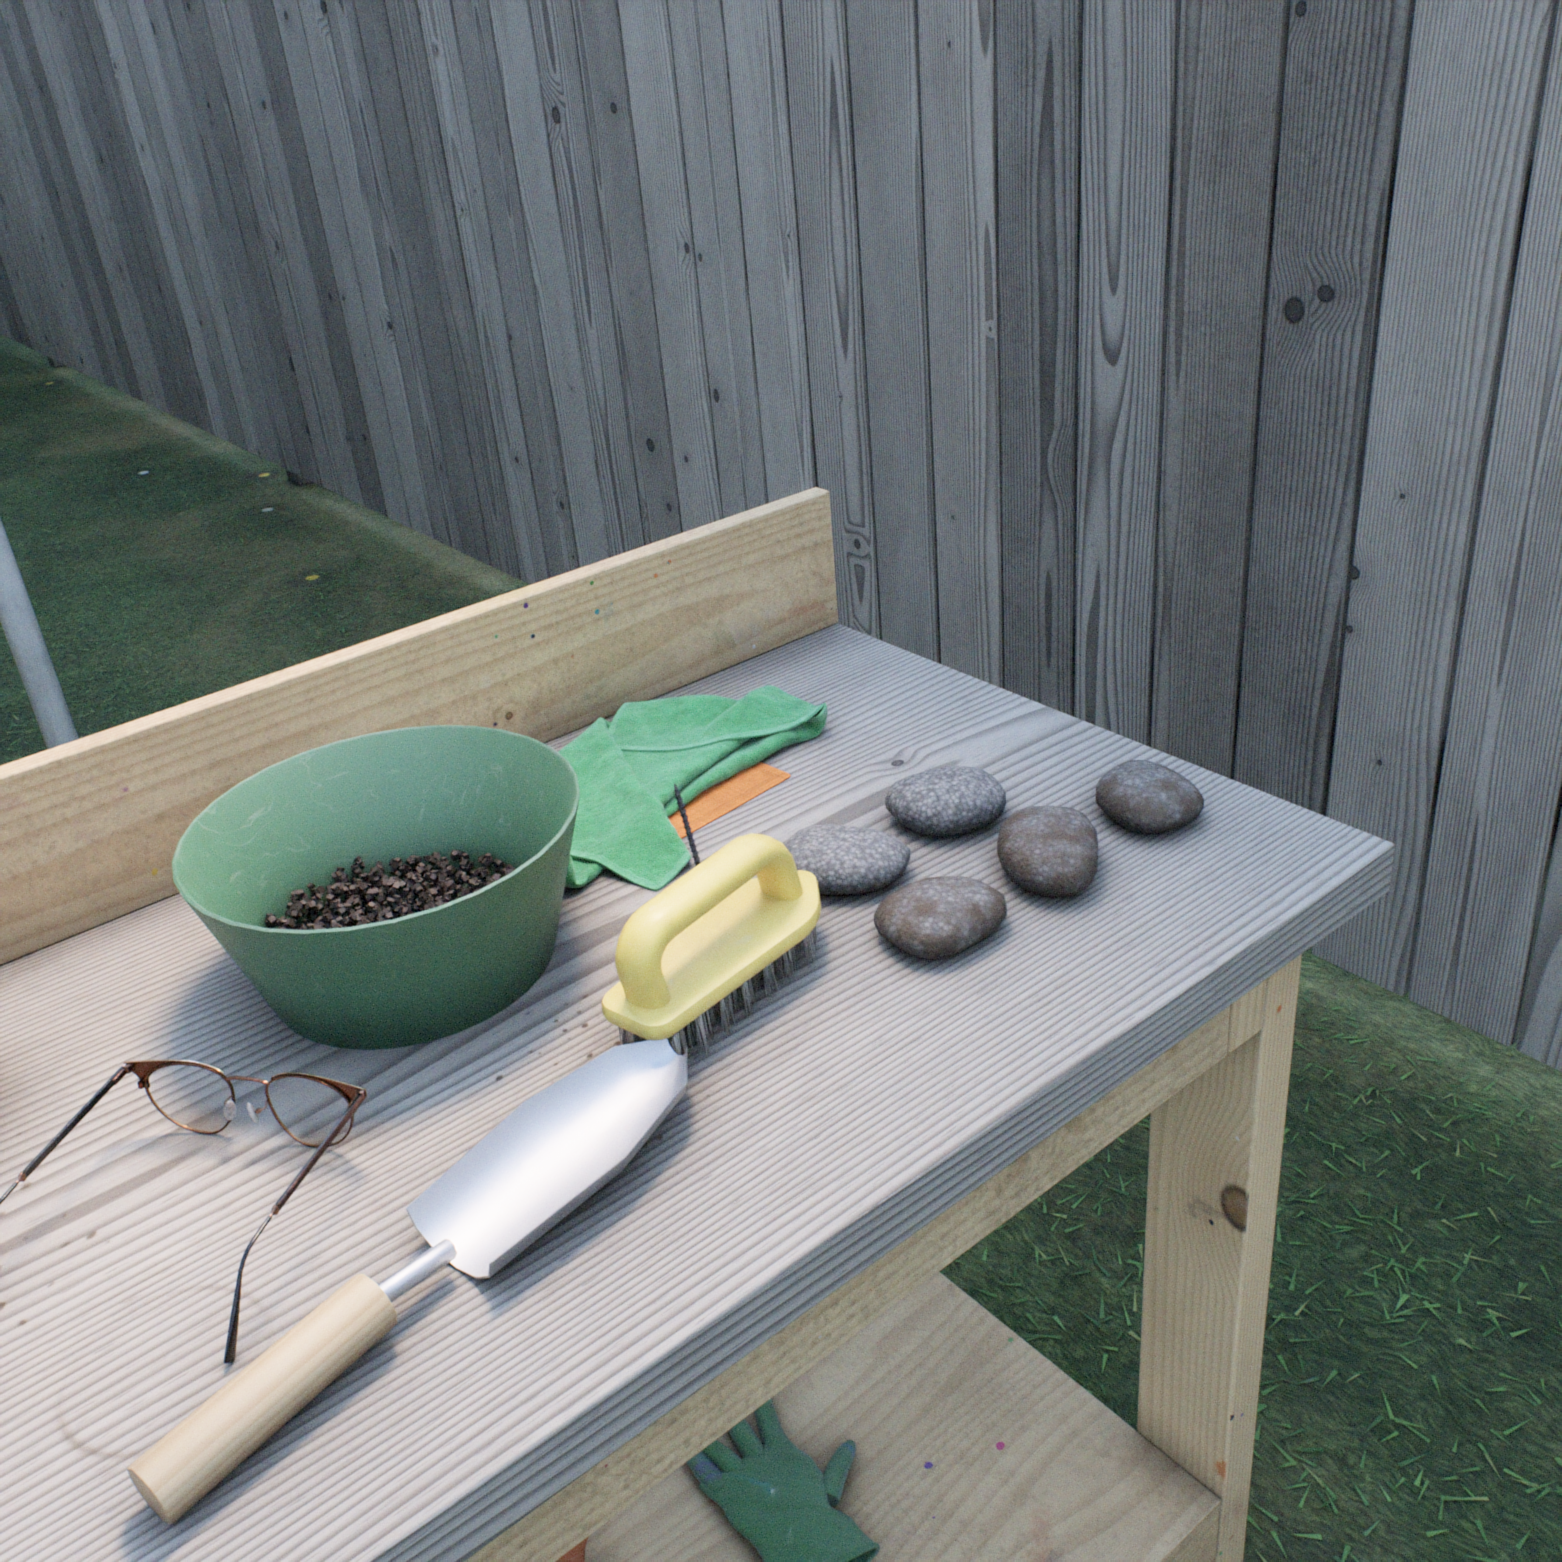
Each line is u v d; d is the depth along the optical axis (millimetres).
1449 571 1722
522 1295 672
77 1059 850
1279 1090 1026
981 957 865
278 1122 769
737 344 2616
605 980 875
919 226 2175
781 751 1107
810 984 856
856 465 2482
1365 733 1892
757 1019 832
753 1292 664
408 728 960
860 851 927
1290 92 1664
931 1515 1216
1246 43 1684
